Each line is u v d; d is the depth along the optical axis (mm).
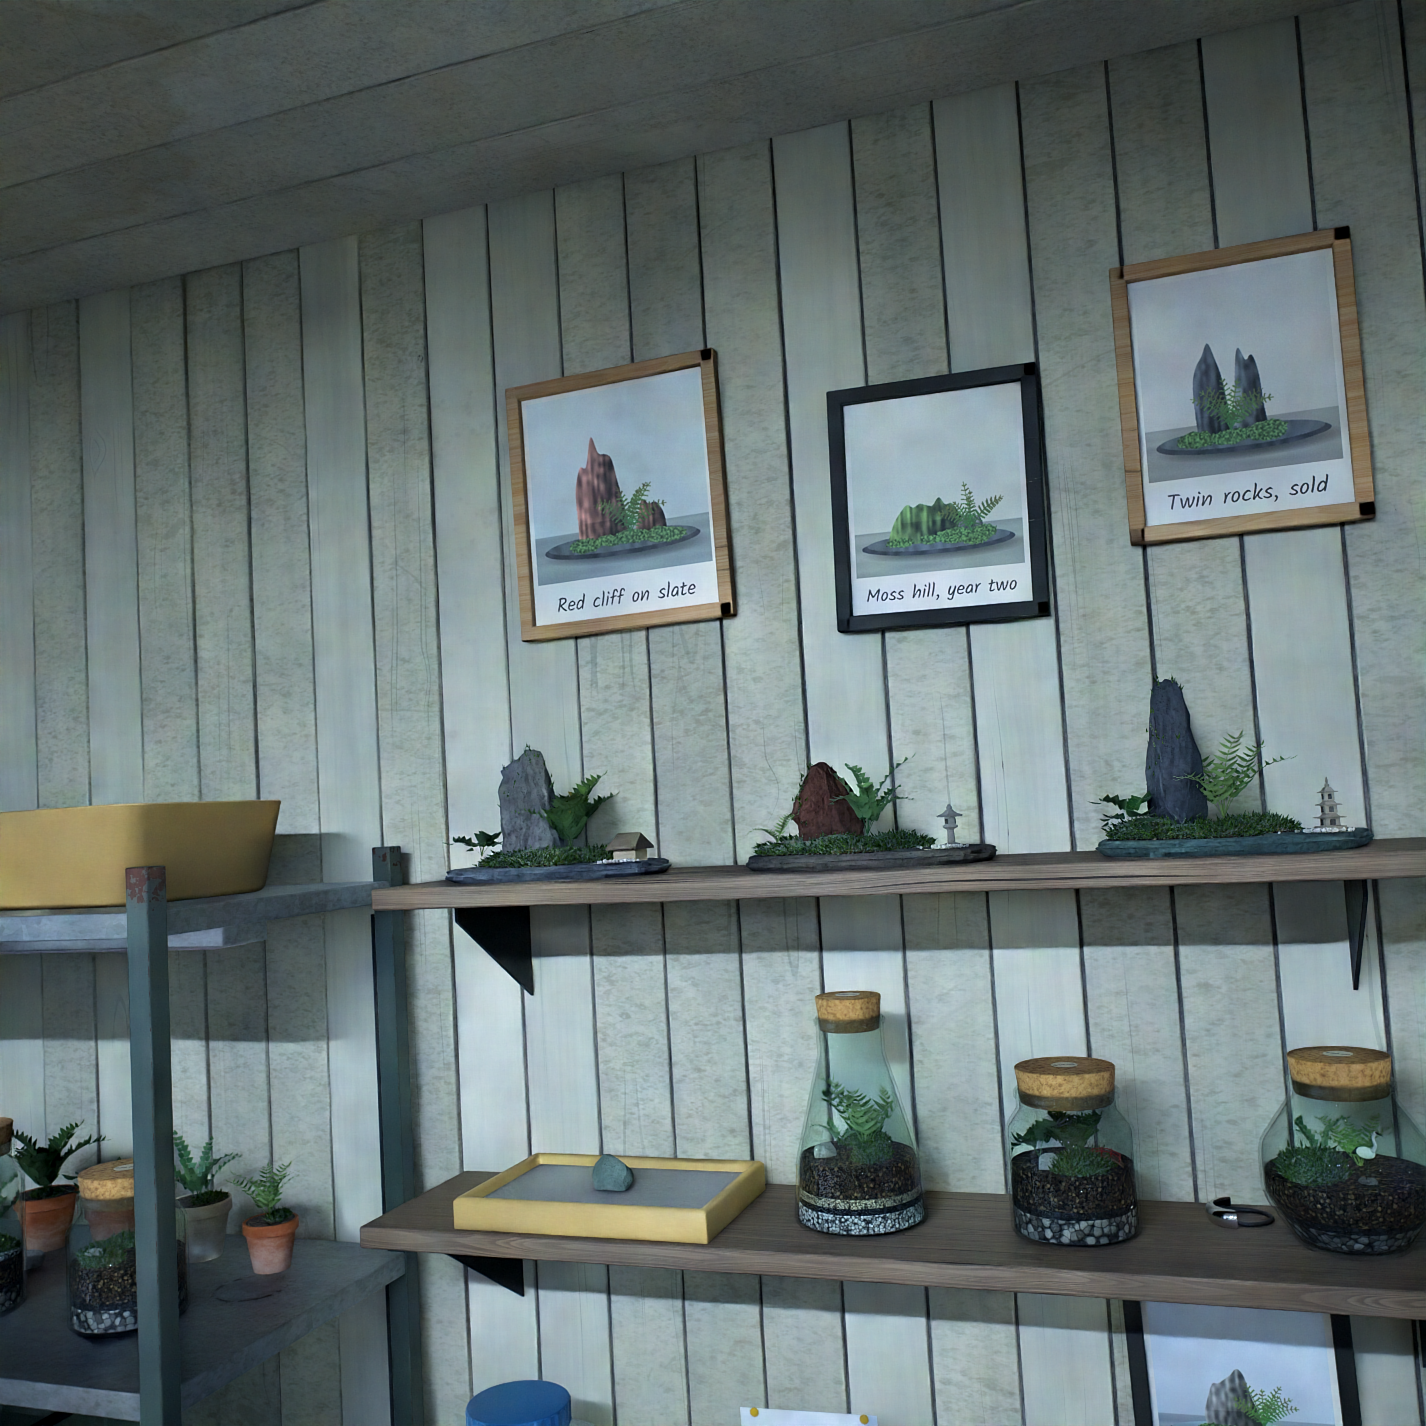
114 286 1798
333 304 1694
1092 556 1363
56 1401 1214
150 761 1759
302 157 1482
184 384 1768
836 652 1451
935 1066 1395
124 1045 1755
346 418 1679
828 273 1473
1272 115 1325
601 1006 1528
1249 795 1303
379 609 1650
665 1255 1257
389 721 1638
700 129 1470
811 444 1471
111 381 1812
